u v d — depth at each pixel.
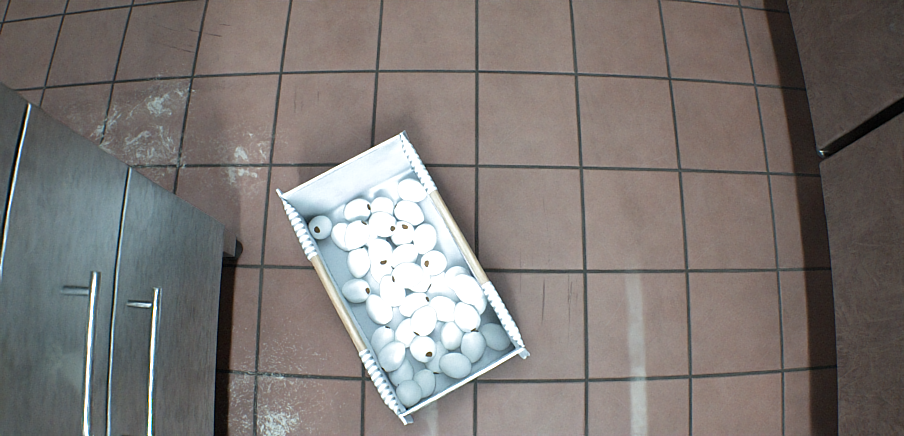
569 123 1.170
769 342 1.069
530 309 1.088
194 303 0.844
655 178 1.144
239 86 1.192
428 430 1.039
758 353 1.065
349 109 1.178
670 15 1.229
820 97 0.982
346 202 1.127
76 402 0.531
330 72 1.199
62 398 0.507
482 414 1.046
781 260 1.106
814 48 0.990
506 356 0.861
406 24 1.222
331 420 1.042
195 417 0.827
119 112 1.183
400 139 0.952
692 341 1.072
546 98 1.182
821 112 0.982
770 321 1.079
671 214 1.128
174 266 0.779
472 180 1.144
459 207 1.132
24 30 1.239
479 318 1.020
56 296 0.509
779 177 1.145
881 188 0.810
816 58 0.986
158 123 1.175
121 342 0.631
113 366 0.610
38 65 1.215
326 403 1.050
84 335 0.555
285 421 1.041
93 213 0.578
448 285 1.060
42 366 0.480
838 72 0.917
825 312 1.081
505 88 1.187
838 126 0.928
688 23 1.225
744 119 1.174
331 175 0.933
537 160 1.153
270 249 1.114
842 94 0.910
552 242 1.116
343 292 1.058
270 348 1.072
